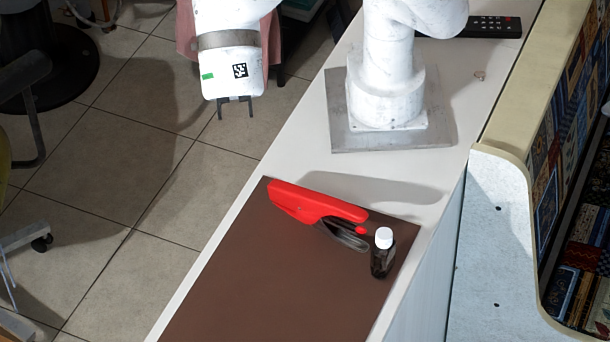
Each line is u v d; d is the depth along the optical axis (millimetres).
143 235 2696
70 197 2784
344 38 1985
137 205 2763
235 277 1611
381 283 1601
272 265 1626
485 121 1835
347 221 1631
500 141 1773
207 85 1307
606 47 2253
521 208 1782
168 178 2826
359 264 1626
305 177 1752
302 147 1797
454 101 1869
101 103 3021
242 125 2956
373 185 1738
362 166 1767
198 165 2856
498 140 1775
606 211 2143
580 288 2019
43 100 2999
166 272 2616
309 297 1585
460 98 1874
